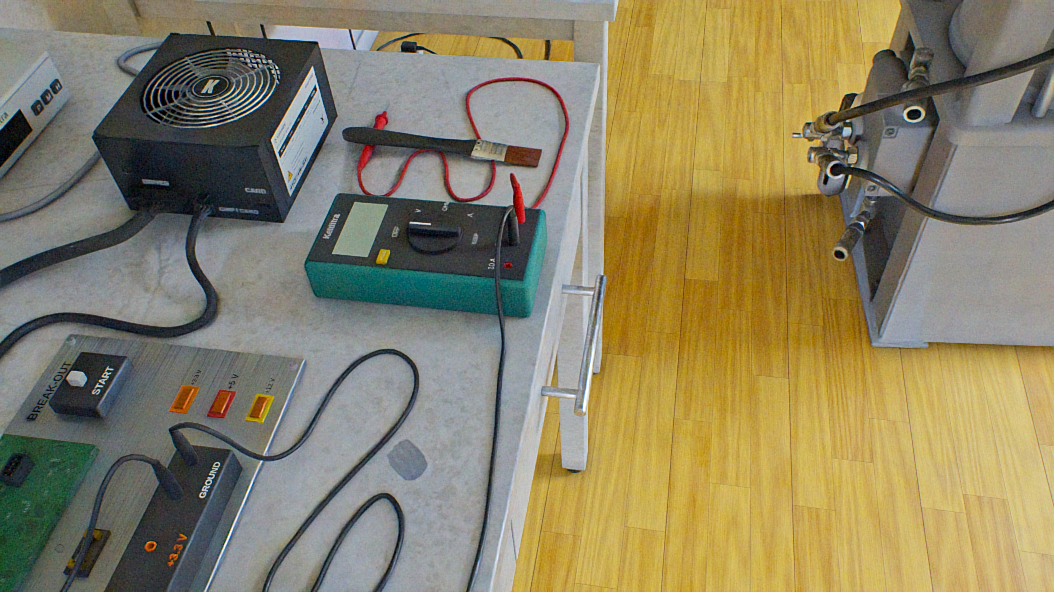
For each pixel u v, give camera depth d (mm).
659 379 1624
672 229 1880
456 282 695
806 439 1524
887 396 1574
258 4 1170
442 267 700
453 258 706
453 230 711
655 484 1483
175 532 572
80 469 628
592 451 1531
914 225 1476
